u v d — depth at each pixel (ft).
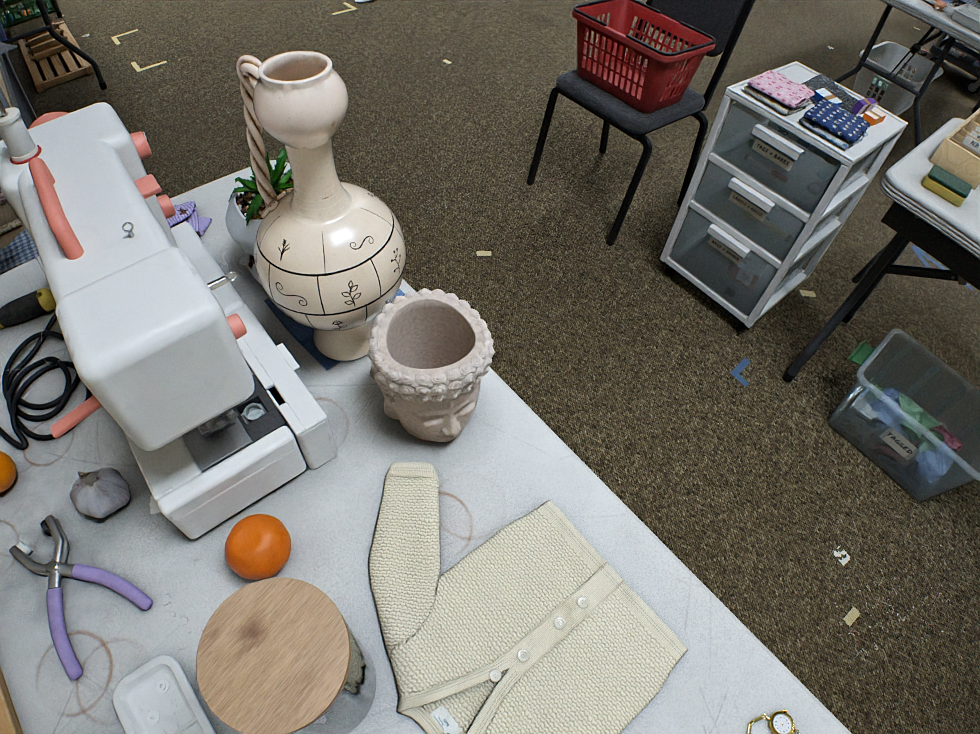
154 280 1.275
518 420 2.221
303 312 1.891
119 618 1.646
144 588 1.713
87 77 8.381
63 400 2.061
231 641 1.122
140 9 10.167
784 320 6.073
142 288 1.258
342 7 10.389
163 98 7.998
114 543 1.789
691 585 1.871
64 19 9.908
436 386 1.739
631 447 4.967
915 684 3.829
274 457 1.799
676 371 5.521
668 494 4.716
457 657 1.659
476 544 1.910
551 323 5.771
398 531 1.876
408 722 1.562
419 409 1.880
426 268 6.114
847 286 6.522
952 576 4.378
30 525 1.786
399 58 9.114
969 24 6.359
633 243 6.633
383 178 7.035
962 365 5.903
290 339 2.374
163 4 10.326
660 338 5.764
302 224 1.782
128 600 1.684
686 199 5.510
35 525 1.789
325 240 1.777
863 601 4.228
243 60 1.534
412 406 1.876
